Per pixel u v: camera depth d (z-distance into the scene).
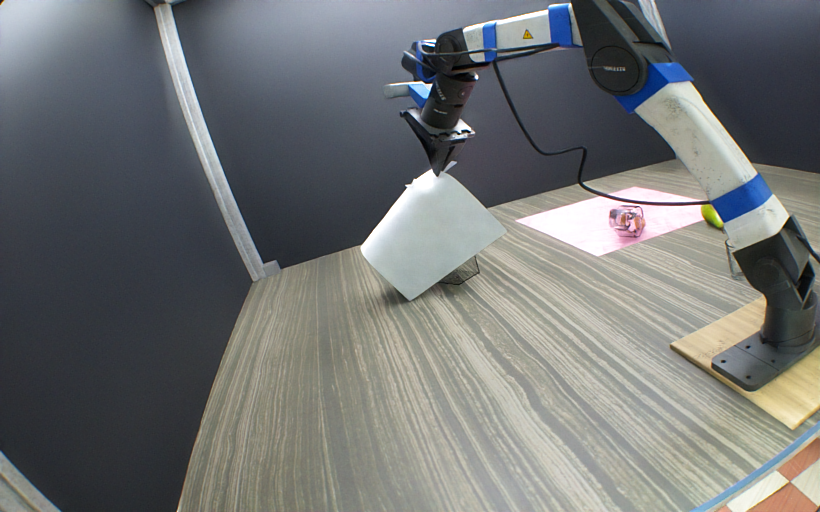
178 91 0.993
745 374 0.363
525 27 0.443
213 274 0.903
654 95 0.367
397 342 0.674
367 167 1.223
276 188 1.187
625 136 1.353
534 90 1.241
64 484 0.243
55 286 0.354
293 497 0.393
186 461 0.468
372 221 1.278
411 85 0.688
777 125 0.977
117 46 0.627
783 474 0.861
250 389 0.633
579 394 0.451
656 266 0.686
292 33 1.043
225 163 1.130
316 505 0.377
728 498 0.295
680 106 0.356
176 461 0.445
